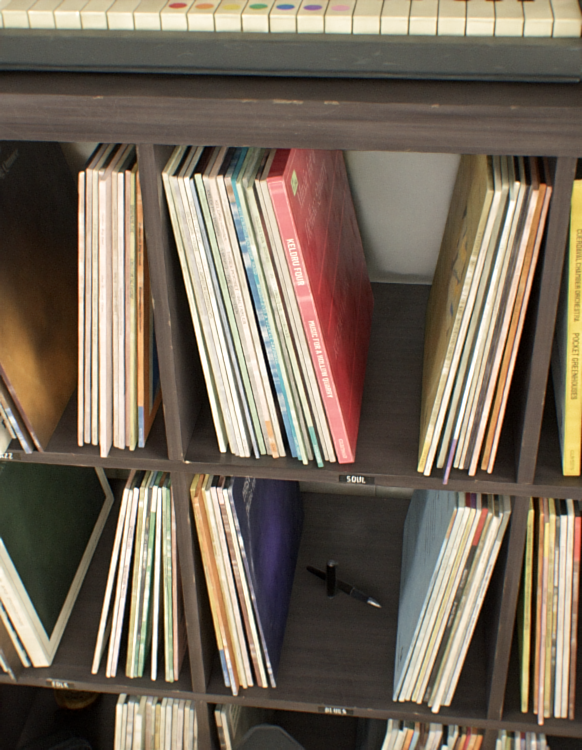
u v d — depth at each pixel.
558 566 1.194
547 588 1.204
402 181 1.394
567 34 0.911
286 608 1.454
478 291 1.010
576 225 0.961
